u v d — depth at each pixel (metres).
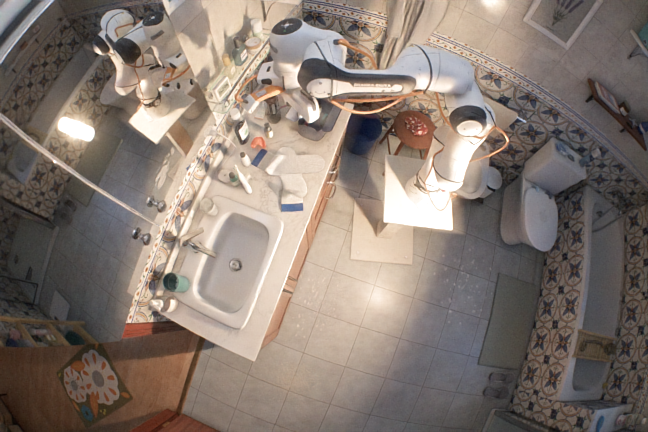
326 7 1.321
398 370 1.737
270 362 1.743
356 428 1.602
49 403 1.391
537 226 1.581
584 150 1.344
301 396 1.675
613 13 0.484
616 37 0.574
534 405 1.321
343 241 2.003
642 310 1.010
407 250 1.977
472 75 0.552
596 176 1.452
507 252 1.994
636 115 0.810
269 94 0.675
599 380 1.127
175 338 1.758
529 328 1.801
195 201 1.113
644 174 1.060
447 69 0.544
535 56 1.026
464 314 1.852
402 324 1.836
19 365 1.448
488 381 1.684
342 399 1.673
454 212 2.084
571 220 1.721
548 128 1.401
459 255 1.984
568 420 0.921
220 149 1.182
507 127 1.607
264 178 1.199
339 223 2.040
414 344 1.792
